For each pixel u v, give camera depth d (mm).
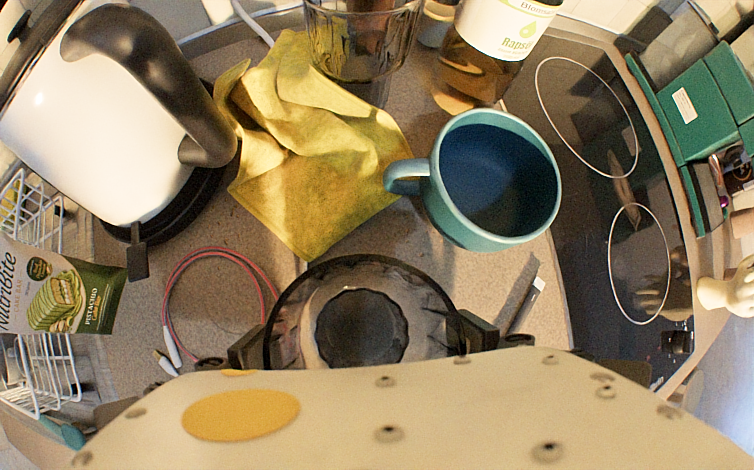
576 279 258
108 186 141
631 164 294
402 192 230
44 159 80
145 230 217
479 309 249
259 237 242
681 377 260
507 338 96
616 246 270
